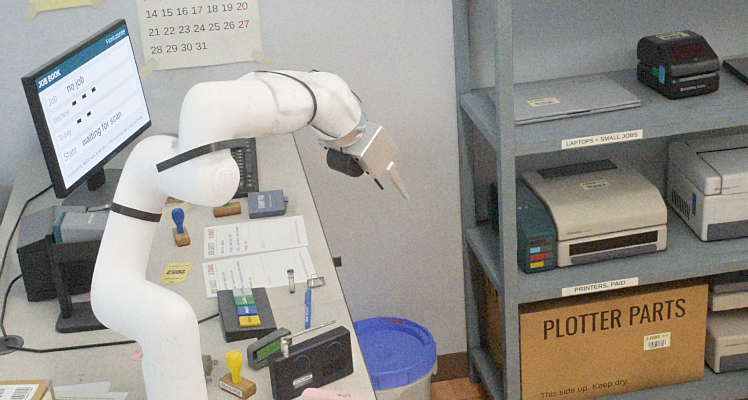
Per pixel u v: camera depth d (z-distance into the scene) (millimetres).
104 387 1807
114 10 2767
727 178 2883
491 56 2993
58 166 2323
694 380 3077
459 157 3071
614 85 2884
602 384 3020
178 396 1491
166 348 1456
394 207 3120
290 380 1734
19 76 2789
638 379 3037
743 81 2890
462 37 2909
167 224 2389
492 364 3220
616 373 3015
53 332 2000
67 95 2367
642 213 2866
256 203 2422
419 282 3230
